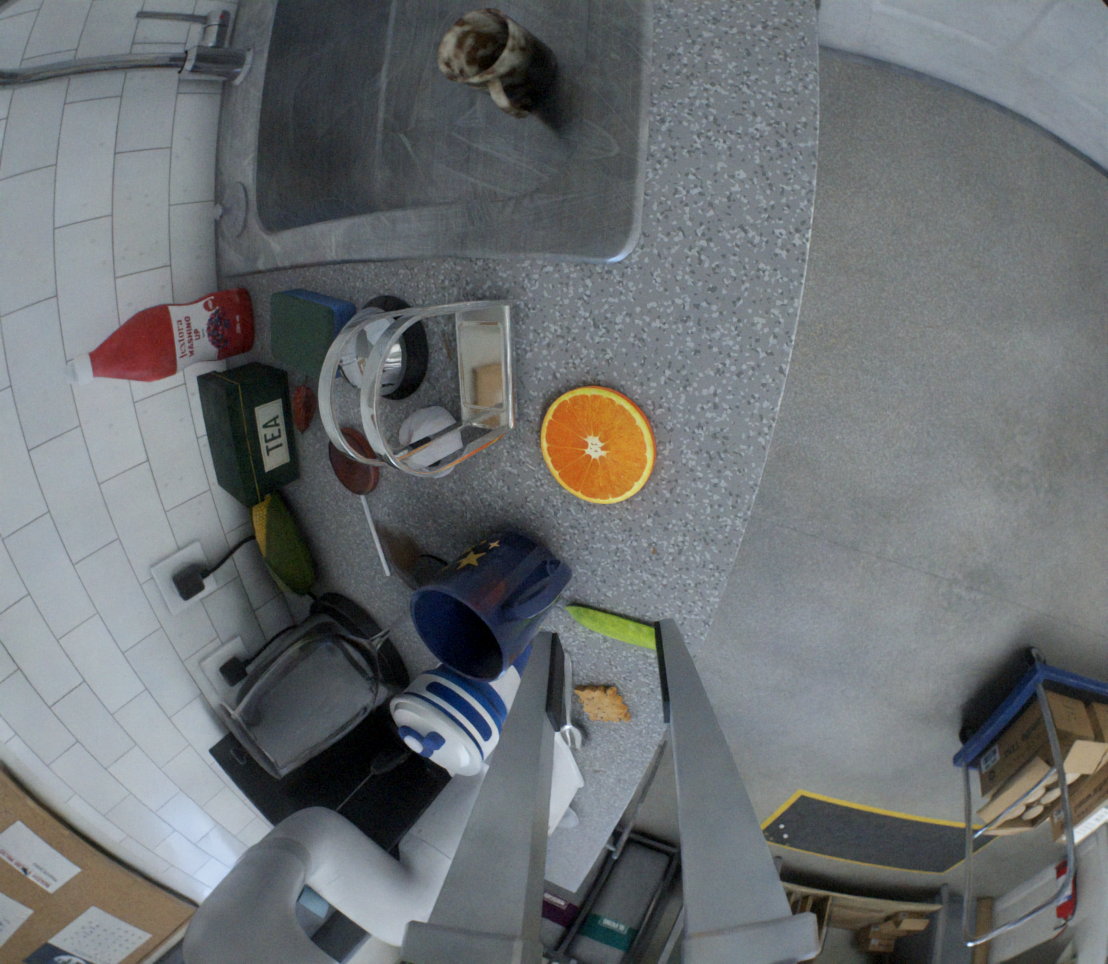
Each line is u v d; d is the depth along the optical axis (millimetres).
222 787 585
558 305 257
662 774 1827
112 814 362
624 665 354
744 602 1281
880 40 410
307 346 337
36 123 120
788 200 171
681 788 96
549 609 323
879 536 993
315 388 404
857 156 656
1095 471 553
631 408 256
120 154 240
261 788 468
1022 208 465
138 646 434
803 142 153
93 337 308
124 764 400
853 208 722
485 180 403
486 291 275
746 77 148
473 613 354
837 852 1512
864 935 1376
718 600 287
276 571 502
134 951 294
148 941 338
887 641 1076
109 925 269
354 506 448
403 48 356
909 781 1181
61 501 314
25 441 258
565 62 306
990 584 841
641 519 291
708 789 93
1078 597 655
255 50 256
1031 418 651
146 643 446
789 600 1202
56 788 277
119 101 198
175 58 193
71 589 336
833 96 607
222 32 213
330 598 544
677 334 231
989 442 743
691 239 205
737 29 133
